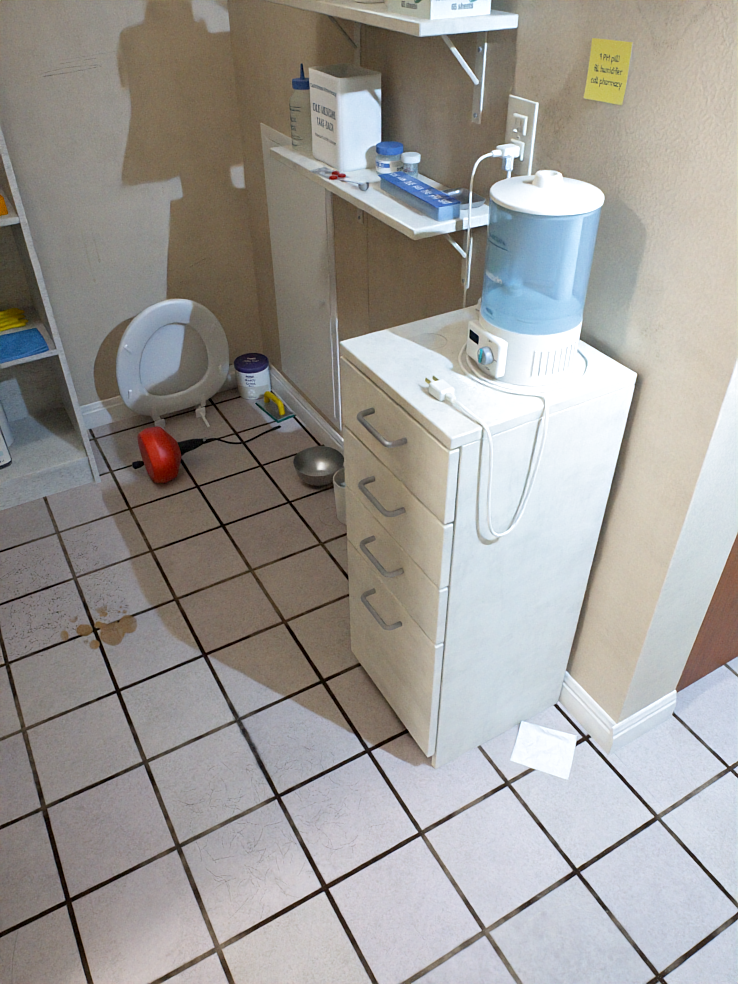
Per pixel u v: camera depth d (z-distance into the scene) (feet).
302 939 4.231
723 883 4.445
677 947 4.175
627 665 4.694
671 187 3.308
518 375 3.643
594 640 4.918
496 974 4.083
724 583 4.819
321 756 5.133
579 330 3.622
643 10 3.137
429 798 4.890
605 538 4.490
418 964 4.127
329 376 7.309
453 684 4.538
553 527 4.141
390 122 5.051
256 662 5.758
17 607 6.205
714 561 4.347
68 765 5.084
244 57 6.725
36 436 7.551
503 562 4.082
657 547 4.124
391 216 4.308
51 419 7.789
